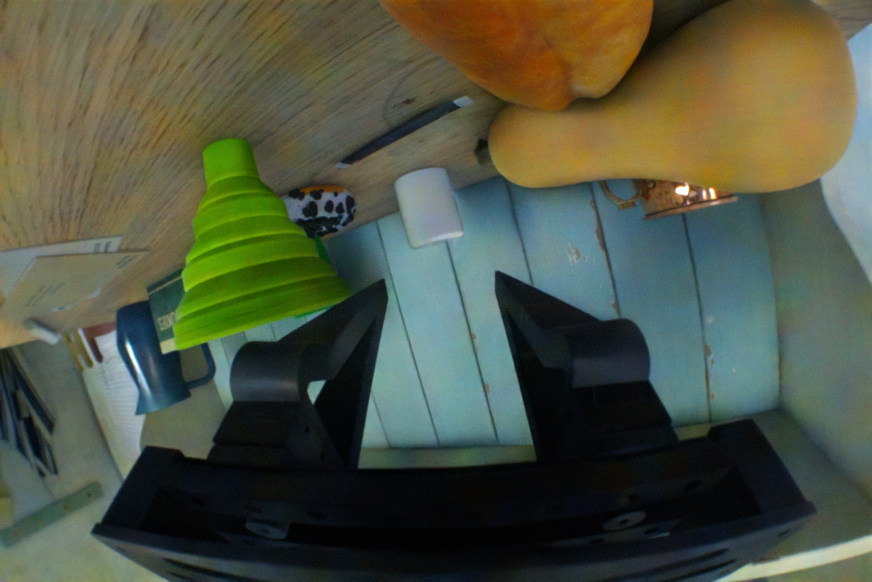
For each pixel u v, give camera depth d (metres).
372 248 0.492
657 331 0.368
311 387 0.599
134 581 1.357
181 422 0.640
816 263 0.220
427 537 0.071
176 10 0.069
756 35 0.089
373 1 0.095
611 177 0.187
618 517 0.061
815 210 0.206
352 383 0.116
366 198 0.356
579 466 0.058
